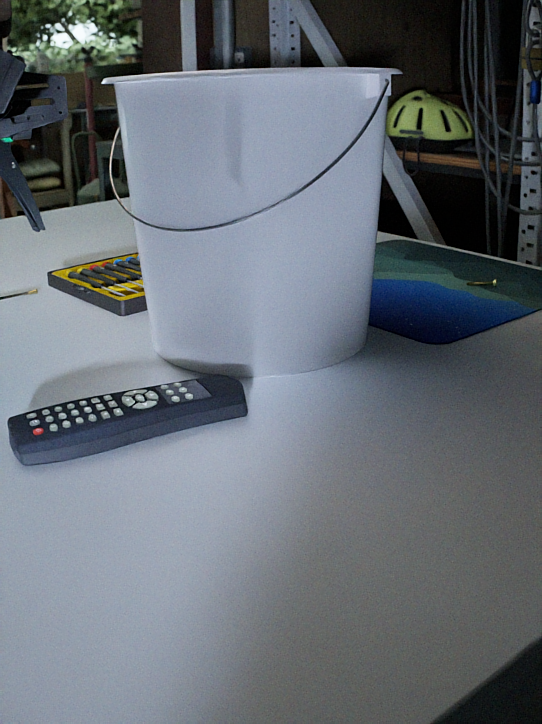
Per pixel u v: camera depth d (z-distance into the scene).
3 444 0.564
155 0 2.012
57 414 0.560
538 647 0.353
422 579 0.403
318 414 0.606
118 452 0.551
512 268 1.015
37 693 0.323
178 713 0.315
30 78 0.671
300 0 1.898
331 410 0.612
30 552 0.431
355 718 0.310
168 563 0.423
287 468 0.525
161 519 0.467
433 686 0.326
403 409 0.610
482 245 2.977
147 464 0.534
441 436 0.563
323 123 0.598
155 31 2.049
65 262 1.120
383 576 0.408
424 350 0.734
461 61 1.541
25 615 0.377
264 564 0.422
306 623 0.373
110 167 0.719
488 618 0.369
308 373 0.686
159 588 0.402
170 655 0.351
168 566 0.421
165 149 0.611
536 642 0.350
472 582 0.398
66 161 6.091
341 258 0.660
